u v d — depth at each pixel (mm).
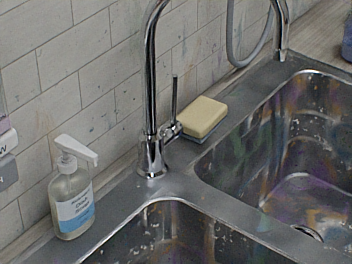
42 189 1141
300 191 1609
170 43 1274
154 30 1080
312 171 1640
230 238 1170
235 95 1430
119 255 1184
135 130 1294
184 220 1223
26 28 972
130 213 1178
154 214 1220
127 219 1169
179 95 1370
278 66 1509
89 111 1161
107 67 1154
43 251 1113
